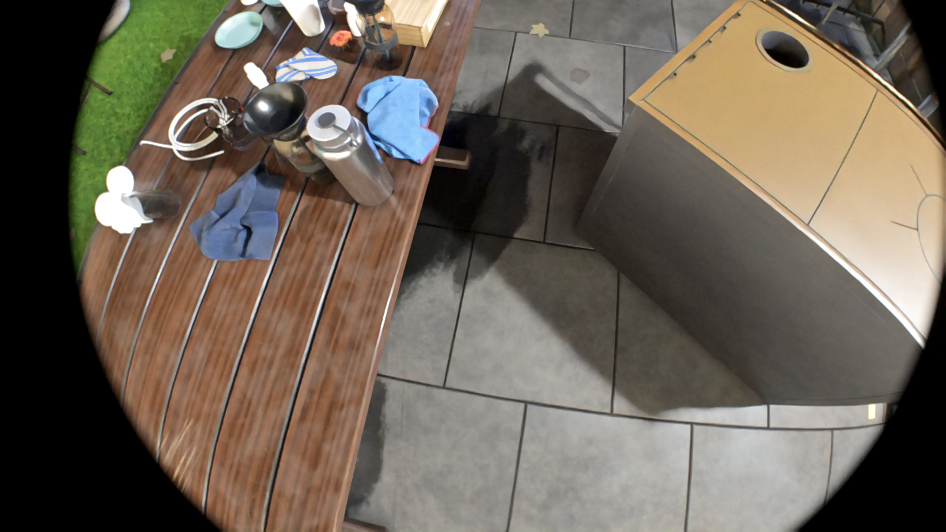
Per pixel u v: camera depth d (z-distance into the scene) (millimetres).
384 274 730
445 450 1235
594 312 1440
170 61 2032
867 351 745
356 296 711
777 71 855
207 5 2241
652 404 1299
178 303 695
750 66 859
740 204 793
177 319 681
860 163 747
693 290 1174
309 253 747
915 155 762
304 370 654
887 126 795
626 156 986
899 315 603
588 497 1173
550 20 2126
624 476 1200
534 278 1494
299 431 607
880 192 717
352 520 1107
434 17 1001
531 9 2165
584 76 1946
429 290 1471
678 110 796
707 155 747
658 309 1445
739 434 1248
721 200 830
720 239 918
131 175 803
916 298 616
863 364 777
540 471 1209
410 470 1205
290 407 626
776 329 970
